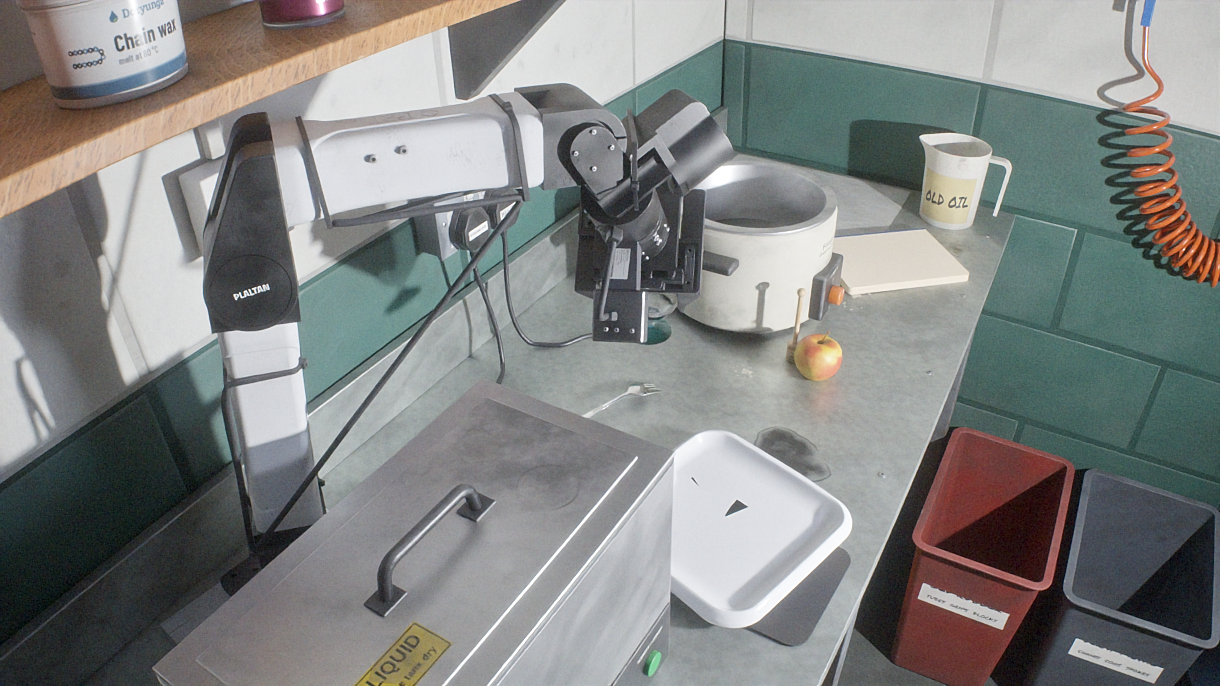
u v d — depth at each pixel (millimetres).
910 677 1694
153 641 755
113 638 733
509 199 591
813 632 768
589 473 582
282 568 515
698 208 767
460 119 564
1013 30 1324
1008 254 1529
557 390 1076
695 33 1495
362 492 571
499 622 483
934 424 1015
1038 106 1366
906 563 1951
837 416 1024
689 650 756
